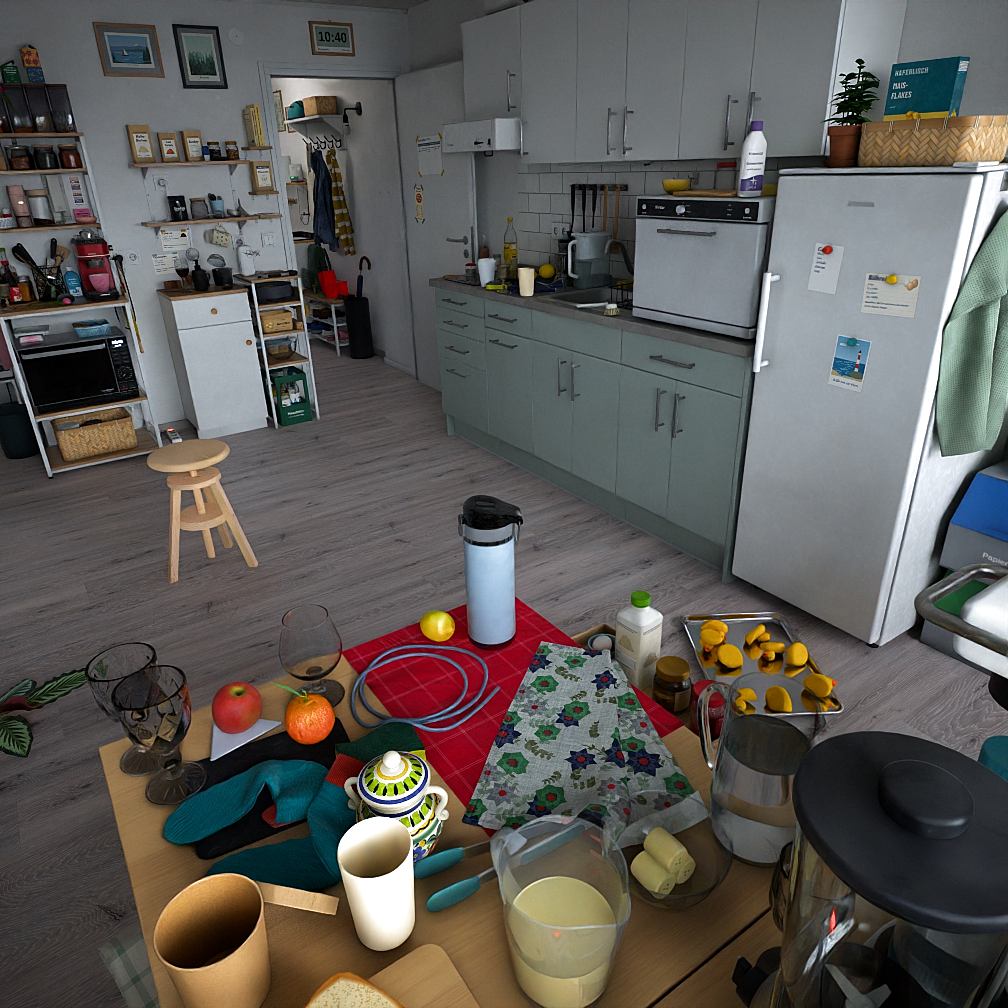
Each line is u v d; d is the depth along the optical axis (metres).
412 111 4.559
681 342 2.601
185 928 0.718
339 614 2.680
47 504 3.668
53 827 1.847
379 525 3.330
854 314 2.055
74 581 2.963
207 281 4.323
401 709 1.090
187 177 4.223
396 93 4.723
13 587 2.936
